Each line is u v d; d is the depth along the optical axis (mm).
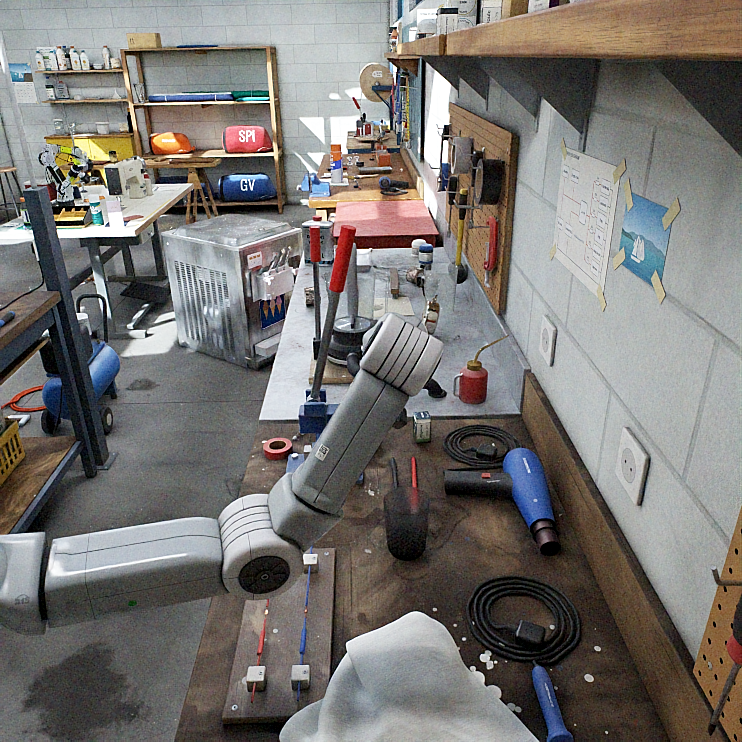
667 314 832
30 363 4002
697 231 753
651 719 843
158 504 2716
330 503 711
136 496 2768
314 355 1807
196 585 715
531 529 1175
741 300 669
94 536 716
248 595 736
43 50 7212
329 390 1685
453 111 2483
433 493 1284
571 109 1101
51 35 7264
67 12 7167
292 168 7949
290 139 7799
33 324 2396
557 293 1295
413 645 872
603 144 1034
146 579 690
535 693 880
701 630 766
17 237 3884
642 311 905
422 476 1336
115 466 2975
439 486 1304
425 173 3783
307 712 814
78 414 2750
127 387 3687
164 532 725
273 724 846
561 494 1242
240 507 754
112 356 3427
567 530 1178
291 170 7959
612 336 1016
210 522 753
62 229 3926
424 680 834
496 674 908
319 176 4655
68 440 2807
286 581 741
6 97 7536
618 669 912
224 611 1020
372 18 7250
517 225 1610
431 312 1929
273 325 3981
